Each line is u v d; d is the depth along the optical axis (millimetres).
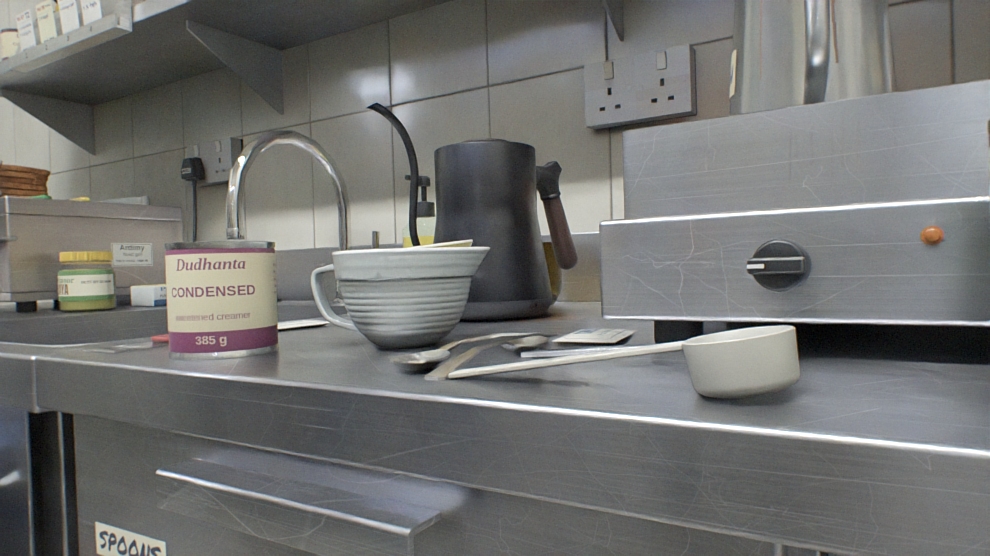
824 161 390
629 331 494
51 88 1472
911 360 346
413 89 1102
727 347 252
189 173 1341
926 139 363
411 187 639
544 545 289
